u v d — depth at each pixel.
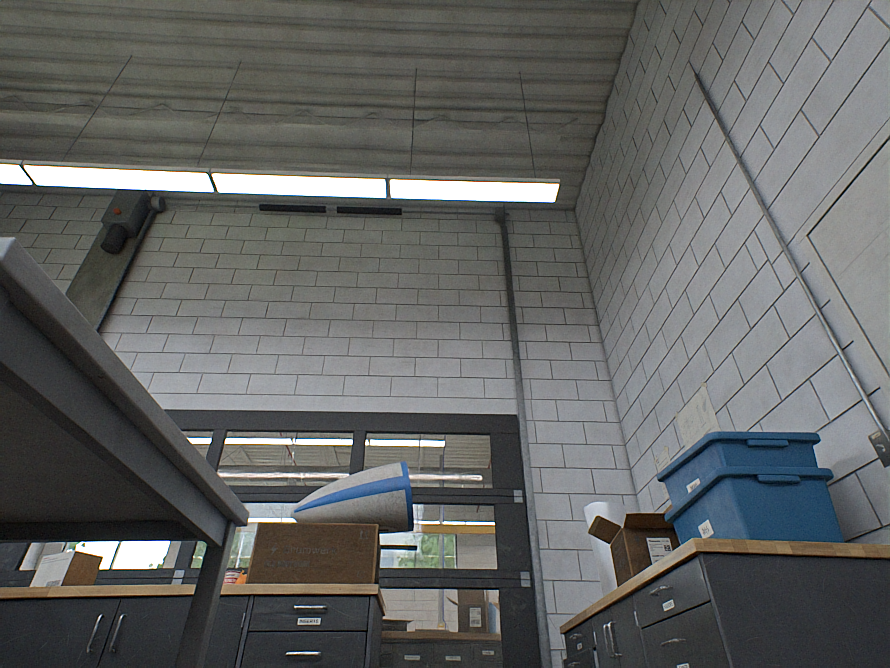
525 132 4.755
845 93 2.112
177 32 4.425
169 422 1.025
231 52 4.544
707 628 1.637
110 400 0.888
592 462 4.171
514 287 5.213
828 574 1.656
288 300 5.030
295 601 2.275
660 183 3.722
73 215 5.598
